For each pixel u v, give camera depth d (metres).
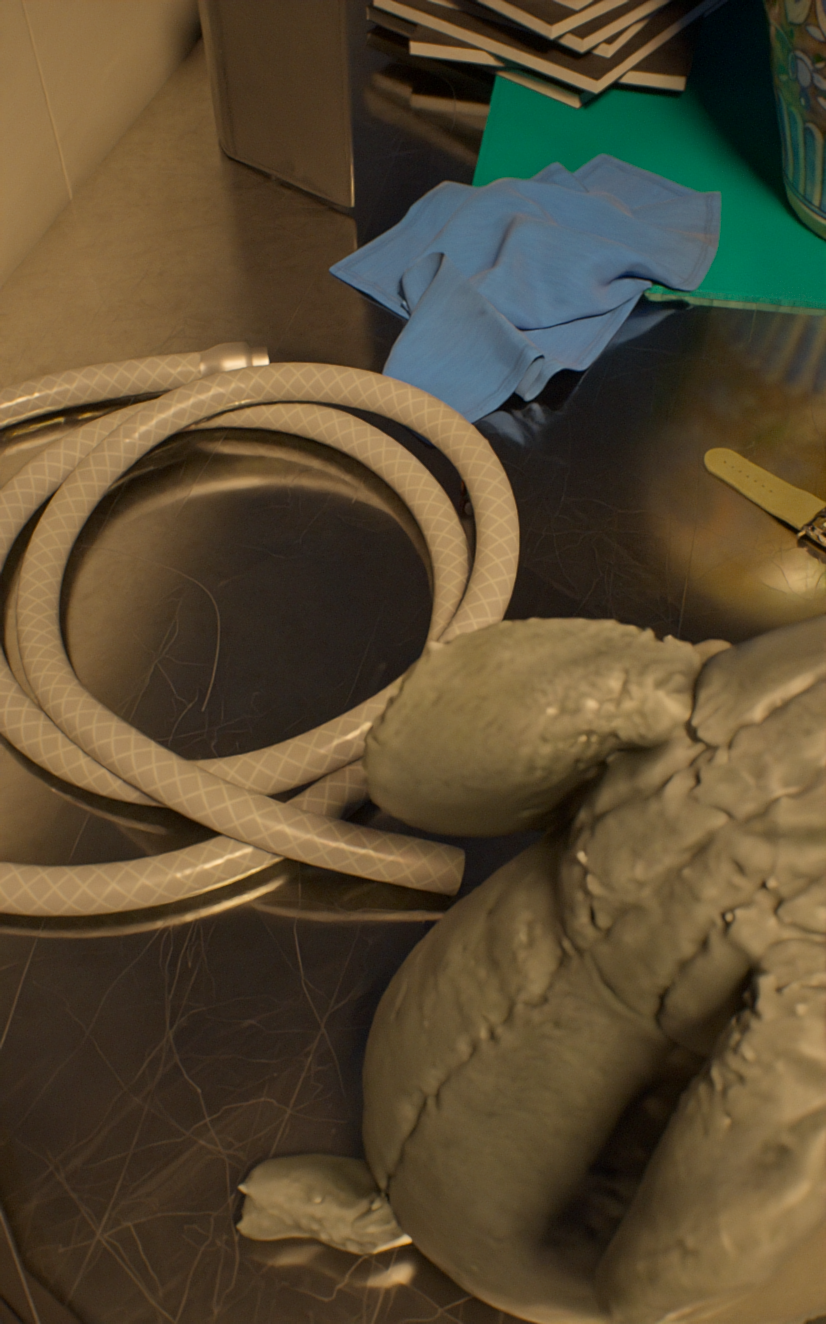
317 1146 0.400
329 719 0.498
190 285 0.665
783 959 0.236
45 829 0.469
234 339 0.639
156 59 0.787
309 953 0.439
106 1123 0.405
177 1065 0.416
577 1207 0.299
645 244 0.655
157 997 0.430
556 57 0.742
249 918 0.447
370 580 0.542
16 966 0.437
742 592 0.537
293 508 0.568
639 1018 0.271
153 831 0.469
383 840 0.438
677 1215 0.228
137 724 0.497
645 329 0.641
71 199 0.714
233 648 0.520
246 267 0.674
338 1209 0.359
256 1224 0.366
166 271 0.673
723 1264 0.220
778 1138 0.223
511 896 0.309
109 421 0.578
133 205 0.709
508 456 0.587
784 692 0.250
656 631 0.524
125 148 0.744
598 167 0.720
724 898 0.248
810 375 0.620
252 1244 0.383
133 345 0.636
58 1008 0.428
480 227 0.658
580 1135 0.292
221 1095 0.410
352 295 0.659
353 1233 0.356
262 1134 0.402
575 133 0.743
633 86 0.774
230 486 0.576
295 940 0.442
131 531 0.560
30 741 0.474
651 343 0.635
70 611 0.532
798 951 0.235
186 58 0.806
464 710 0.280
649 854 0.260
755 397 0.610
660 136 0.741
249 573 0.544
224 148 0.738
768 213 0.694
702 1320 0.260
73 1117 0.406
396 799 0.304
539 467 0.582
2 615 0.531
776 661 0.256
